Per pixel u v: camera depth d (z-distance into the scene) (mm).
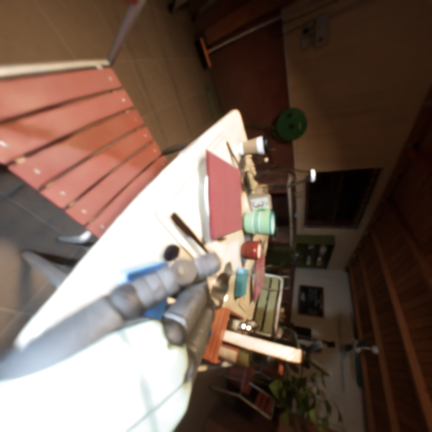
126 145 446
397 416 1548
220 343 328
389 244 2150
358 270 3335
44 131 270
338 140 1857
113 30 701
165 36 1034
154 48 956
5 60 404
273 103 1783
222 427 1585
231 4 1193
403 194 1823
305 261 4170
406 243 1652
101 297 63
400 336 1609
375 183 2132
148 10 878
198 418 1515
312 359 412
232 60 1545
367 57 1197
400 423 1486
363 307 2893
